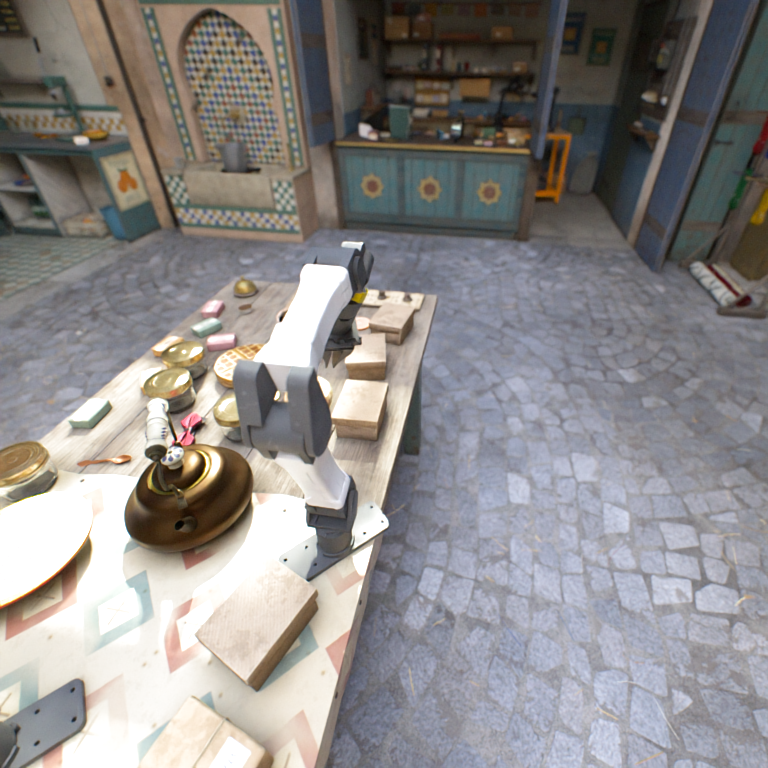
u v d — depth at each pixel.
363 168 4.021
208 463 0.774
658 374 2.481
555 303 3.177
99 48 3.507
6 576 0.715
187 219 4.116
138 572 0.729
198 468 0.748
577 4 4.746
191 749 0.502
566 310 3.088
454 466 1.903
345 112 4.070
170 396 1.005
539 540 1.614
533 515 1.706
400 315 1.324
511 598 1.442
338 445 0.973
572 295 3.284
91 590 0.704
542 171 5.815
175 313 2.969
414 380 1.172
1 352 2.558
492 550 1.581
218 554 0.757
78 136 3.751
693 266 3.568
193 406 1.073
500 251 4.003
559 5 2.788
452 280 3.472
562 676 1.264
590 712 1.196
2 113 3.938
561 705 1.206
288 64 3.524
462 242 4.181
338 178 4.112
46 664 0.618
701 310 3.119
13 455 0.834
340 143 3.880
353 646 0.694
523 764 1.104
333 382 1.159
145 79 3.853
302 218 4.019
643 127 4.123
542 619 1.389
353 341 0.756
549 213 4.998
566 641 1.340
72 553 0.706
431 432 2.069
